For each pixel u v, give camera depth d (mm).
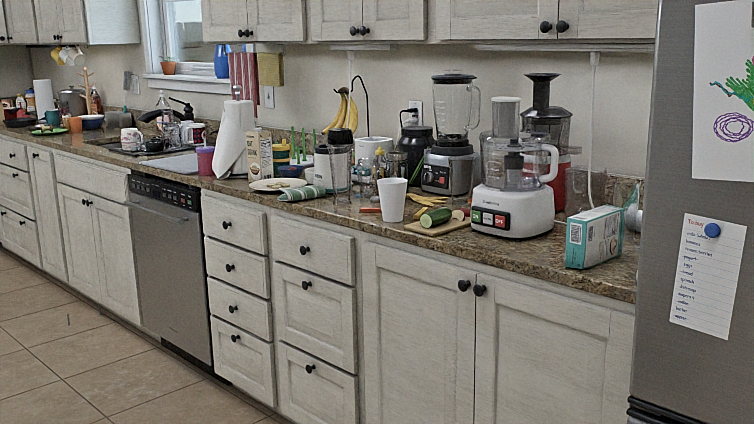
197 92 3917
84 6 4034
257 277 2578
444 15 2162
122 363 3299
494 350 1827
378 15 2372
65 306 4012
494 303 1797
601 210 1715
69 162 3698
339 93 2811
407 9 2275
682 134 1192
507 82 2437
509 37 2009
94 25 4075
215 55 3658
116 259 3482
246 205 2582
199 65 4002
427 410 2053
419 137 2549
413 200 2352
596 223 1655
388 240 2068
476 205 1955
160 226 3069
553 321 1681
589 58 2203
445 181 2398
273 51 3354
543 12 1917
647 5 1719
